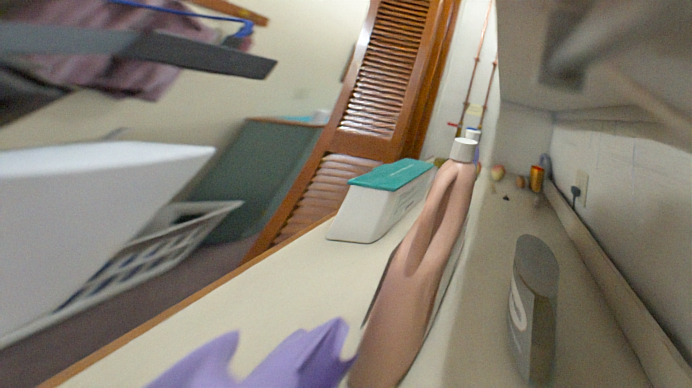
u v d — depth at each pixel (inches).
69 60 40.87
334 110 30.33
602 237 17.63
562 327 12.11
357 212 14.47
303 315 10.87
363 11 77.70
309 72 64.72
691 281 11.53
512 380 9.87
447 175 10.98
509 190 27.76
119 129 8.37
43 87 8.36
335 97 73.68
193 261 49.21
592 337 12.32
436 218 11.33
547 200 27.53
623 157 16.56
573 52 3.23
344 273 12.44
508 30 7.44
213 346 8.05
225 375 7.60
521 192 28.09
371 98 30.16
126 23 42.32
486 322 11.16
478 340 10.52
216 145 54.61
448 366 9.70
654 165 13.74
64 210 7.61
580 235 18.12
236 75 8.75
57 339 40.89
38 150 7.77
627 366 11.96
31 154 7.65
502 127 38.22
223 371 7.68
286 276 12.42
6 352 40.53
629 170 15.68
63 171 7.47
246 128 55.90
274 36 57.06
